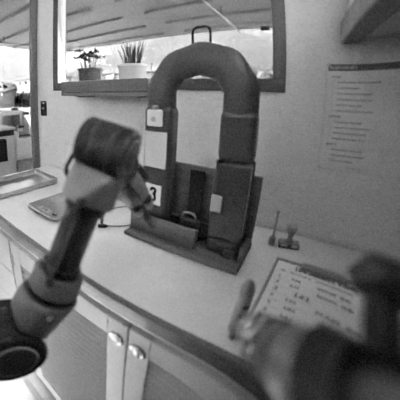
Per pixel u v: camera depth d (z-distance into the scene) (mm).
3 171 3518
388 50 466
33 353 291
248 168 524
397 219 483
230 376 293
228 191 560
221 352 306
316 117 592
